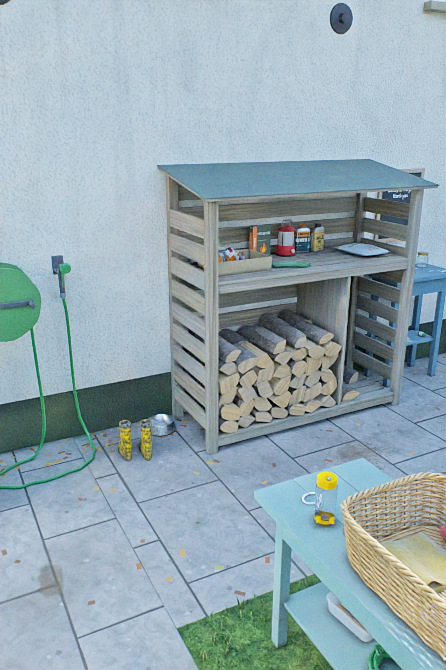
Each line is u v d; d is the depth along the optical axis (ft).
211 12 10.335
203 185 9.736
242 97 11.074
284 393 11.376
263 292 12.476
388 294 12.650
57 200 10.099
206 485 10.042
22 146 9.591
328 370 11.800
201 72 10.574
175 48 10.238
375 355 14.752
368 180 11.053
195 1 10.153
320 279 10.926
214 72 10.683
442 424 12.116
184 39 10.262
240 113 11.153
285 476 10.297
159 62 10.185
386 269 11.605
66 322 10.571
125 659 6.769
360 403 12.414
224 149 11.224
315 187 10.257
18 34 9.088
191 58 10.417
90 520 9.138
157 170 10.747
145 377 11.931
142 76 10.125
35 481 10.038
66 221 10.275
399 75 12.547
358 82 12.135
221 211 11.451
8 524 9.045
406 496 6.323
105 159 10.261
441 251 14.713
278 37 11.043
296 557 8.374
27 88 9.370
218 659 6.773
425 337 14.157
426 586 4.339
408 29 12.303
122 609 7.465
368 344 13.490
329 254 12.100
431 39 12.645
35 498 9.676
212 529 8.945
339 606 6.621
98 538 8.742
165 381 12.175
